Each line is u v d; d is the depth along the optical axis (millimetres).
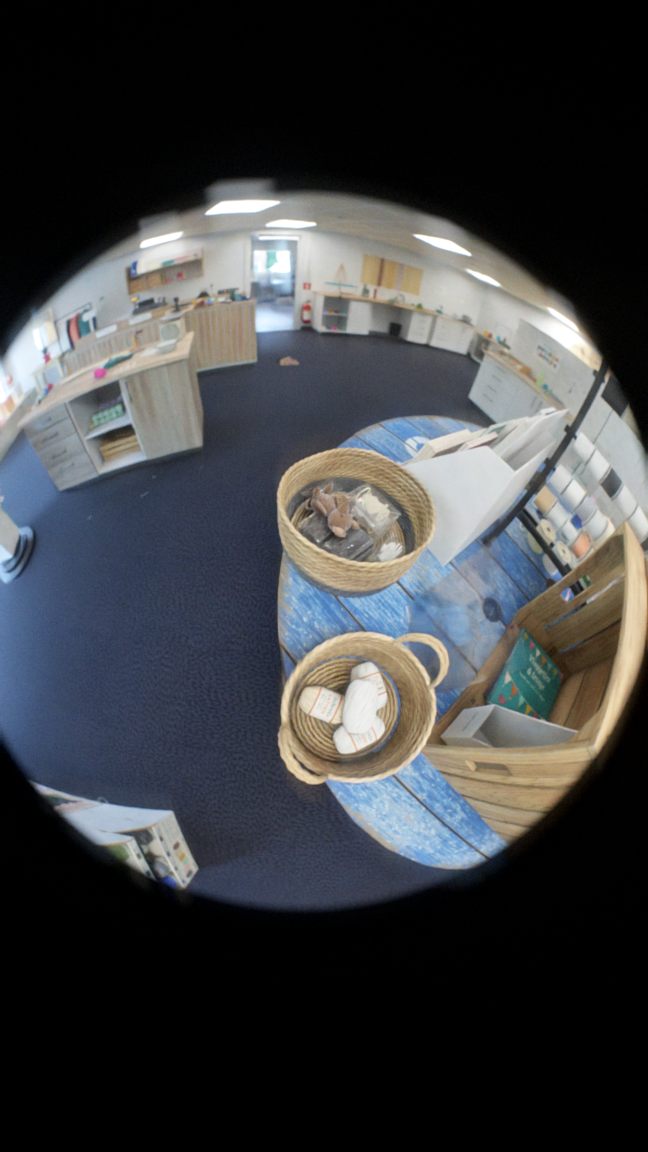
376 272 3209
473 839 289
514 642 566
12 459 2118
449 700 508
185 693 1136
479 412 2875
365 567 496
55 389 1227
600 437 1461
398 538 723
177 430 1722
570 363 1439
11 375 2033
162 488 1795
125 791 789
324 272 3180
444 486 577
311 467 694
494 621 612
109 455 1770
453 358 4311
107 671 1127
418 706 435
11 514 1622
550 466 544
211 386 2647
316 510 629
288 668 543
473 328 3901
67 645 1153
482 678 520
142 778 857
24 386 2622
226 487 1816
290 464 1962
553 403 1697
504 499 559
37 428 1143
